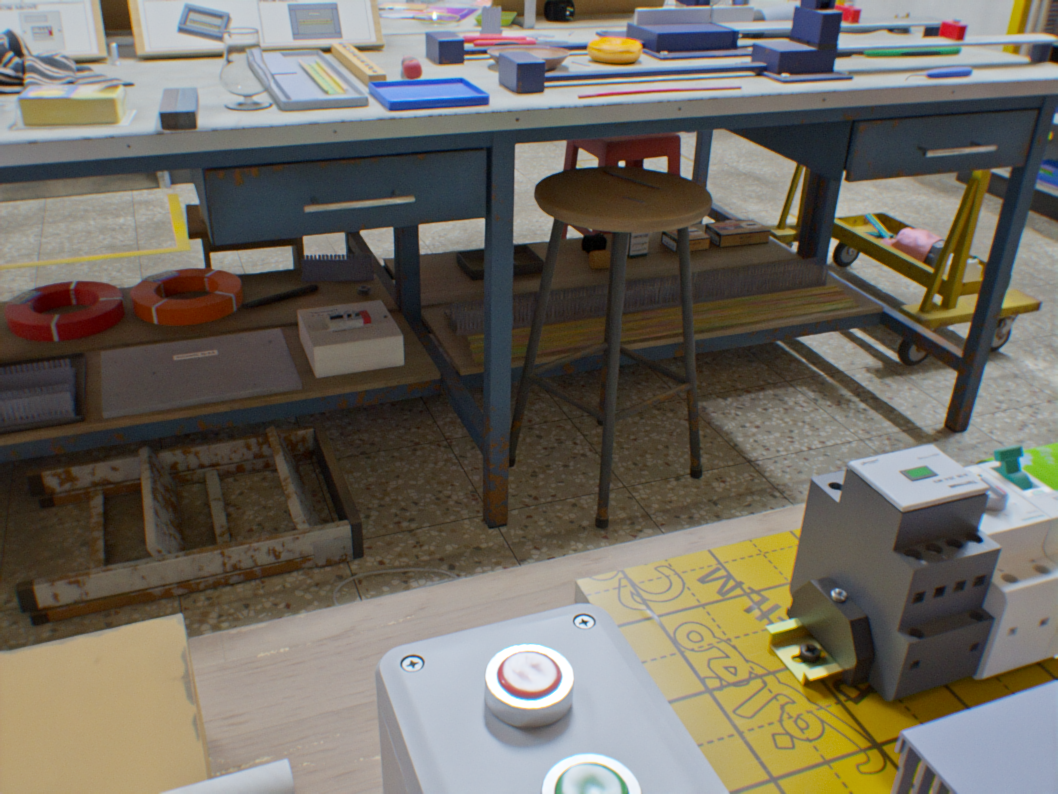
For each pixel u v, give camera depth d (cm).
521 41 194.2
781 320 237.5
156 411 192.6
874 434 229.9
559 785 28.7
